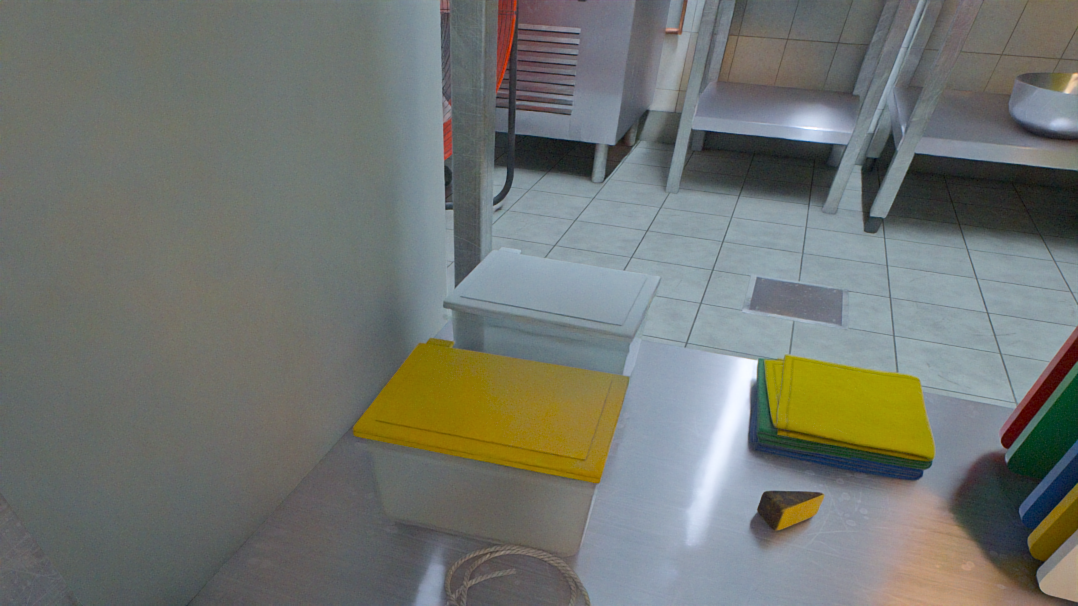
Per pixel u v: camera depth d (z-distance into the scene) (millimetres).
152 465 500
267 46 488
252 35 472
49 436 411
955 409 735
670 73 2137
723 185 1965
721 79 2101
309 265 612
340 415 747
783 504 576
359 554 566
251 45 473
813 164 2124
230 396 561
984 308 1414
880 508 617
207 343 517
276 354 604
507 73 1817
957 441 693
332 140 591
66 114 365
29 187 357
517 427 515
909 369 1231
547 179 1982
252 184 514
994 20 1803
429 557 565
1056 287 1493
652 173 2036
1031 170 1987
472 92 678
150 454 494
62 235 382
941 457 673
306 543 575
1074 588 521
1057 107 1465
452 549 572
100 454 452
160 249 450
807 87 2040
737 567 561
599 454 494
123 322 439
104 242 409
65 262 389
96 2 363
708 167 2087
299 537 580
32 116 349
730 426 707
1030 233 1725
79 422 429
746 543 582
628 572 556
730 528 595
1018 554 577
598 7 1647
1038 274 1542
